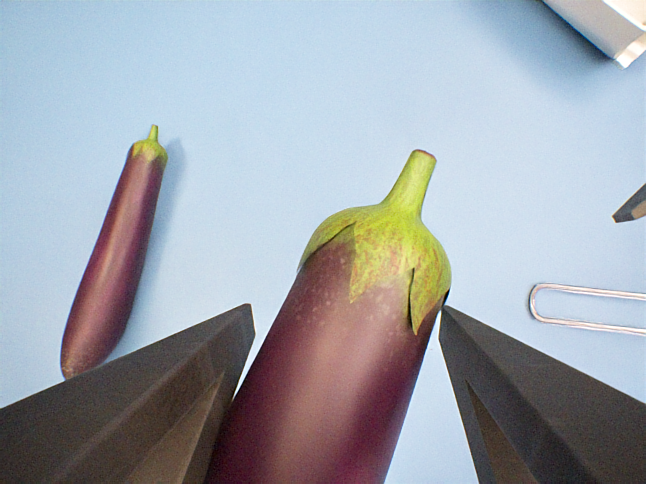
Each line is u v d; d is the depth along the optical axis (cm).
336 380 7.5
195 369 7.4
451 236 38.3
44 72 41.4
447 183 39.0
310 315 8.0
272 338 8.4
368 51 40.9
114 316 34.3
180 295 38.1
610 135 39.3
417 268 7.9
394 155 39.5
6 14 42.3
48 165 40.1
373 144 39.6
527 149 39.3
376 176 39.2
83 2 42.4
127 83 41.0
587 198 38.5
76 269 38.6
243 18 41.7
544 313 37.2
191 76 41.0
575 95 39.9
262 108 40.4
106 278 34.2
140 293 38.2
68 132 40.5
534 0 41.4
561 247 37.9
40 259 38.8
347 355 7.6
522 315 37.2
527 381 6.1
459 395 8.6
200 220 39.0
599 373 36.4
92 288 34.0
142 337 37.6
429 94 40.2
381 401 7.7
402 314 7.8
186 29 41.7
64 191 39.7
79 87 41.1
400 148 39.5
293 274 38.1
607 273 37.5
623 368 36.4
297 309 8.2
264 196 39.2
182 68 41.1
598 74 40.2
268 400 7.7
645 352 36.5
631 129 39.3
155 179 36.5
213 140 40.0
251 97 40.5
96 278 34.2
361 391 7.5
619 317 37.0
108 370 6.6
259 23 41.6
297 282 8.7
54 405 5.5
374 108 40.1
